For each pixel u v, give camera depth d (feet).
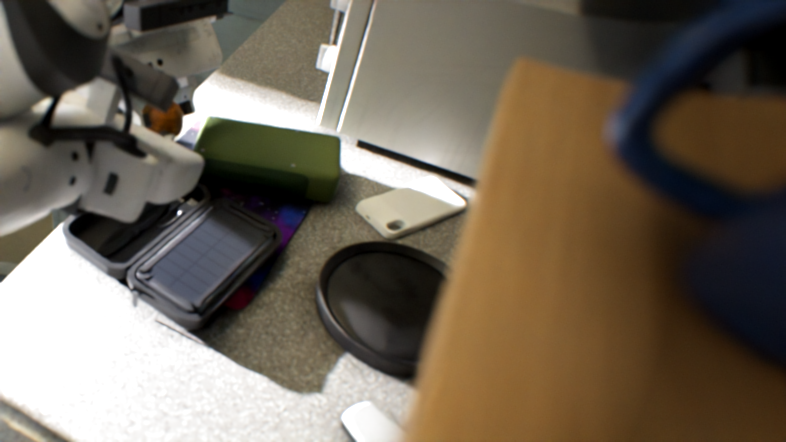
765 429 0.542
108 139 1.695
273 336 2.219
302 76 3.532
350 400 2.039
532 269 0.661
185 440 1.927
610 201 0.746
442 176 2.902
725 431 0.536
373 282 2.345
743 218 0.600
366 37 2.698
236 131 2.823
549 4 2.263
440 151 2.828
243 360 2.143
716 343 0.599
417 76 2.680
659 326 0.609
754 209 0.596
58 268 2.432
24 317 2.256
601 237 0.699
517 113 0.884
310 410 2.010
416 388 0.608
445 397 0.546
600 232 0.705
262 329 2.240
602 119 0.879
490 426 0.525
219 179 2.758
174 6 2.131
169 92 1.821
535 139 0.838
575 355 0.580
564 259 0.672
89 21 1.393
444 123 2.739
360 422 1.909
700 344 0.597
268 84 3.461
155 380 2.078
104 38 1.440
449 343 0.589
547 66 0.990
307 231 2.613
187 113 2.514
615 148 0.662
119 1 2.310
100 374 2.091
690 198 0.636
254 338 2.210
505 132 0.848
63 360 2.128
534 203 0.740
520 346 0.587
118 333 2.213
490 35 2.418
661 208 0.738
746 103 0.902
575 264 0.667
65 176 1.652
